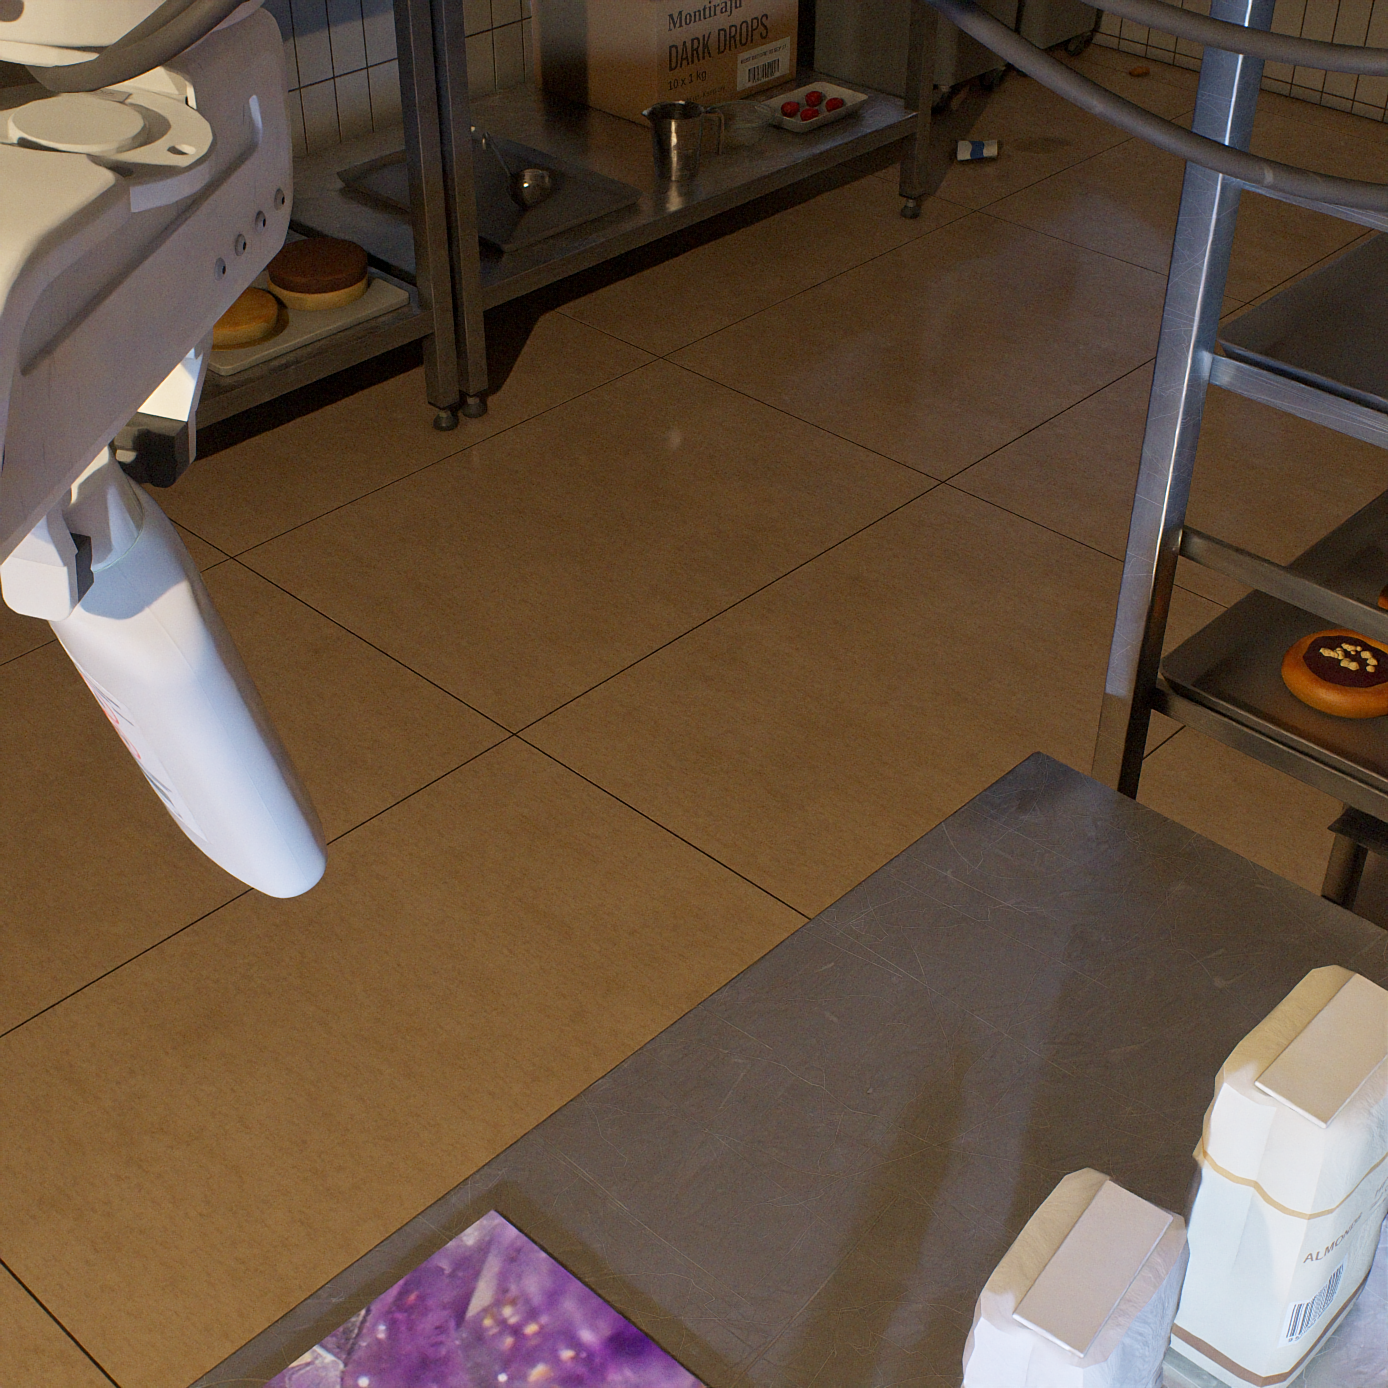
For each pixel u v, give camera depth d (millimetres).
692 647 2750
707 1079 966
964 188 4085
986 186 4094
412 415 3290
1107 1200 719
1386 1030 769
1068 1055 979
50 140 452
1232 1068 756
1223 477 3132
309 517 3026
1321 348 1141
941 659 2728
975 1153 929
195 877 2361
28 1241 1931
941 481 3121
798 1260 879
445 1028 2162
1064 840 1111
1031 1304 682
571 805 2471
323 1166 2007
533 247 3302
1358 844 1681
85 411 456
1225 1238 787
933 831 1117
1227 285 3709
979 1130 940
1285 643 1305
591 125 3758
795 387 3374
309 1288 1888
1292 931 1052
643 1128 941
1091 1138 937
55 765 2533
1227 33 408
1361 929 1053
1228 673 1277
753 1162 924
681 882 2356
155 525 527
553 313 3604
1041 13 4507
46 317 432
